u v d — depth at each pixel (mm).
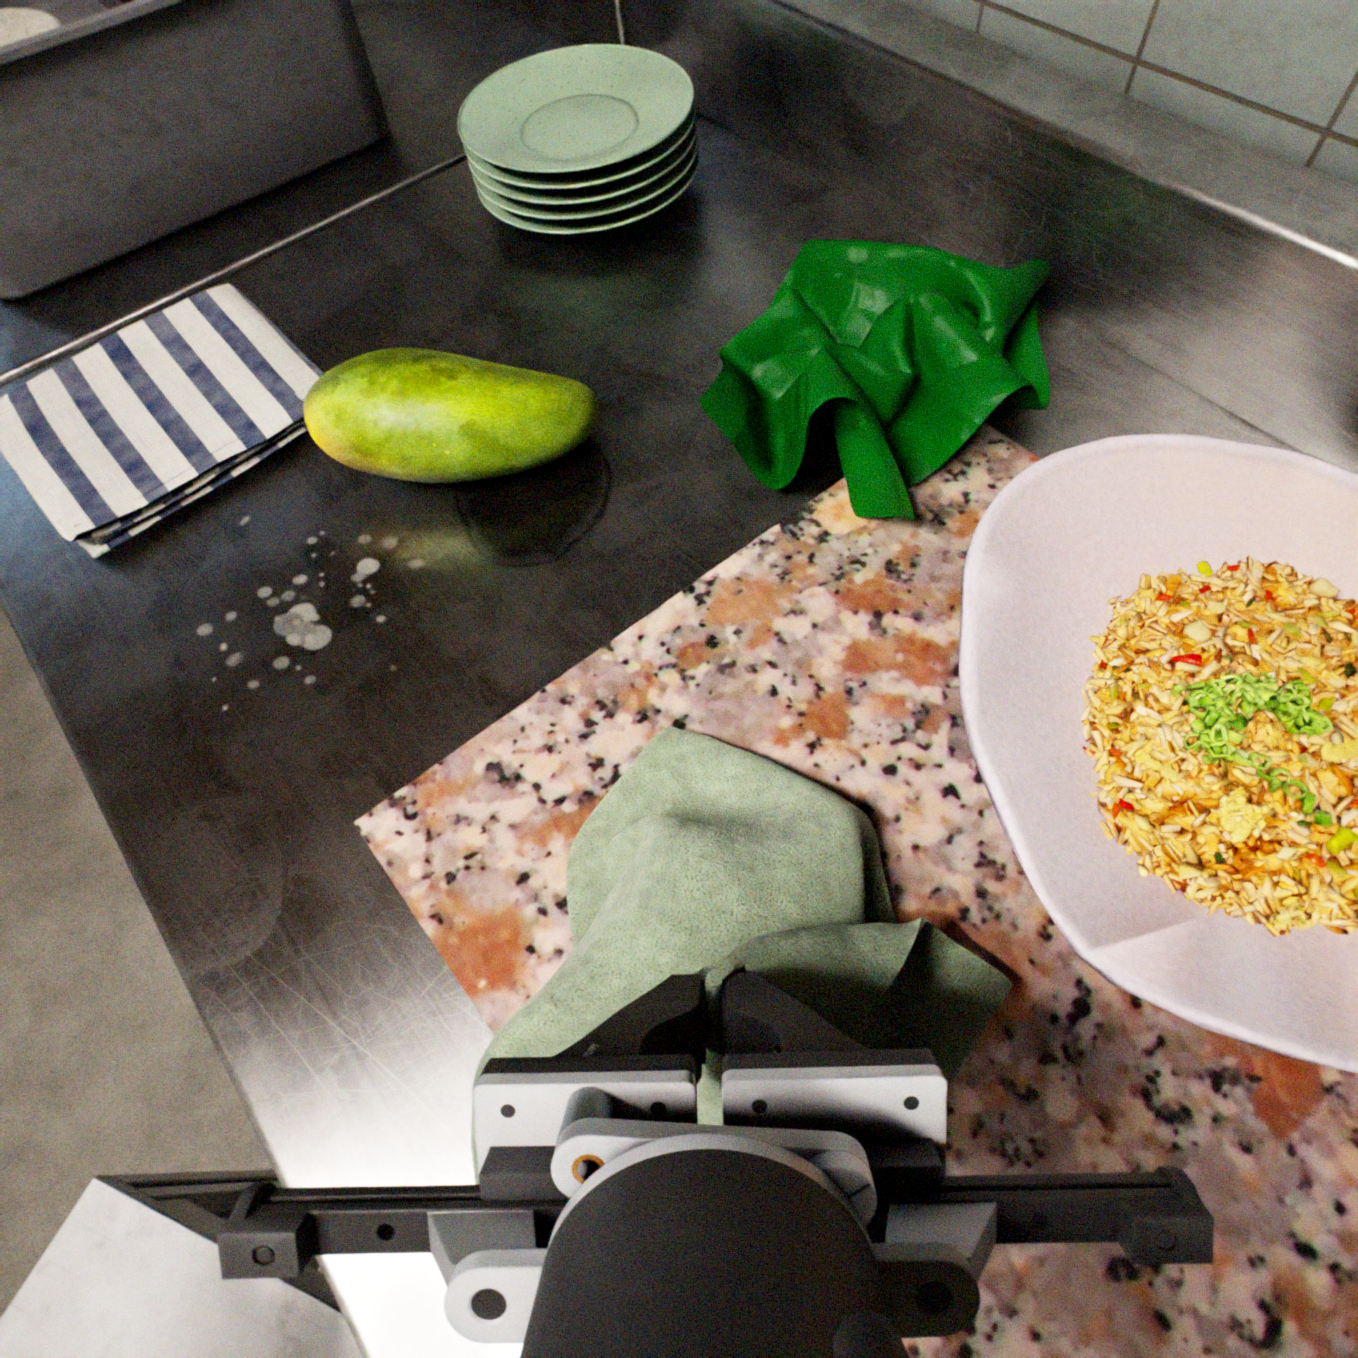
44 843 1258
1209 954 273
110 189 548
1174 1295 259
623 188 516
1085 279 454
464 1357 267
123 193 554
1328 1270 259
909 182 506
